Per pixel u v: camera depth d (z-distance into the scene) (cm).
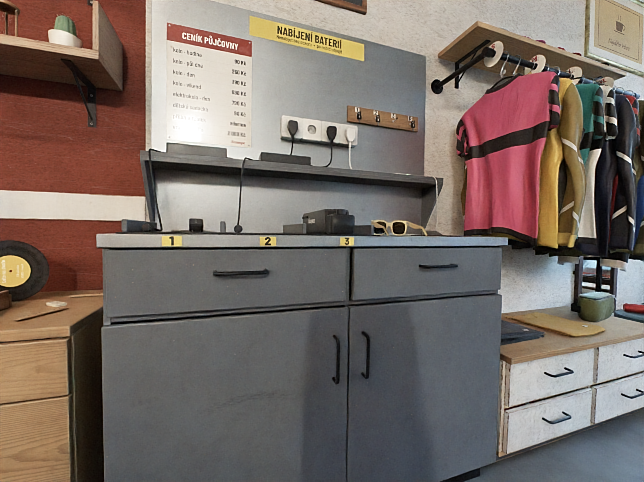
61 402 60.0
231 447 71.0
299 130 114.7
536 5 163.5
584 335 123.8
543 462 112.2
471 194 129.3
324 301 77.7
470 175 129.8
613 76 152.3
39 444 58.9
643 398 135.2
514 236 112.3
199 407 68.2
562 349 111.8
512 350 109.5
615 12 186.3
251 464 72.8
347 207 127.3
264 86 113.7
